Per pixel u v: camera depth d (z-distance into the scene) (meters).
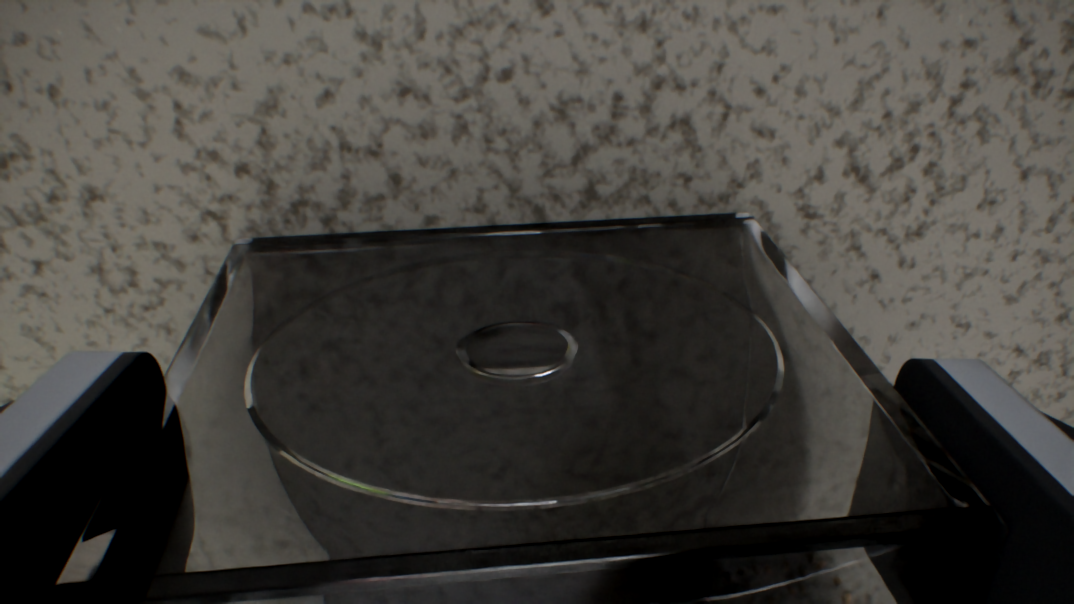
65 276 0.130
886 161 0.136
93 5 0.112
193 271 0.132
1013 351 0.158
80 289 0.132
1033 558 0.072
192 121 0.121
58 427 0.073
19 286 0.130
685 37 0.122
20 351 0.136
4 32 0.113
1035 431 0.079
